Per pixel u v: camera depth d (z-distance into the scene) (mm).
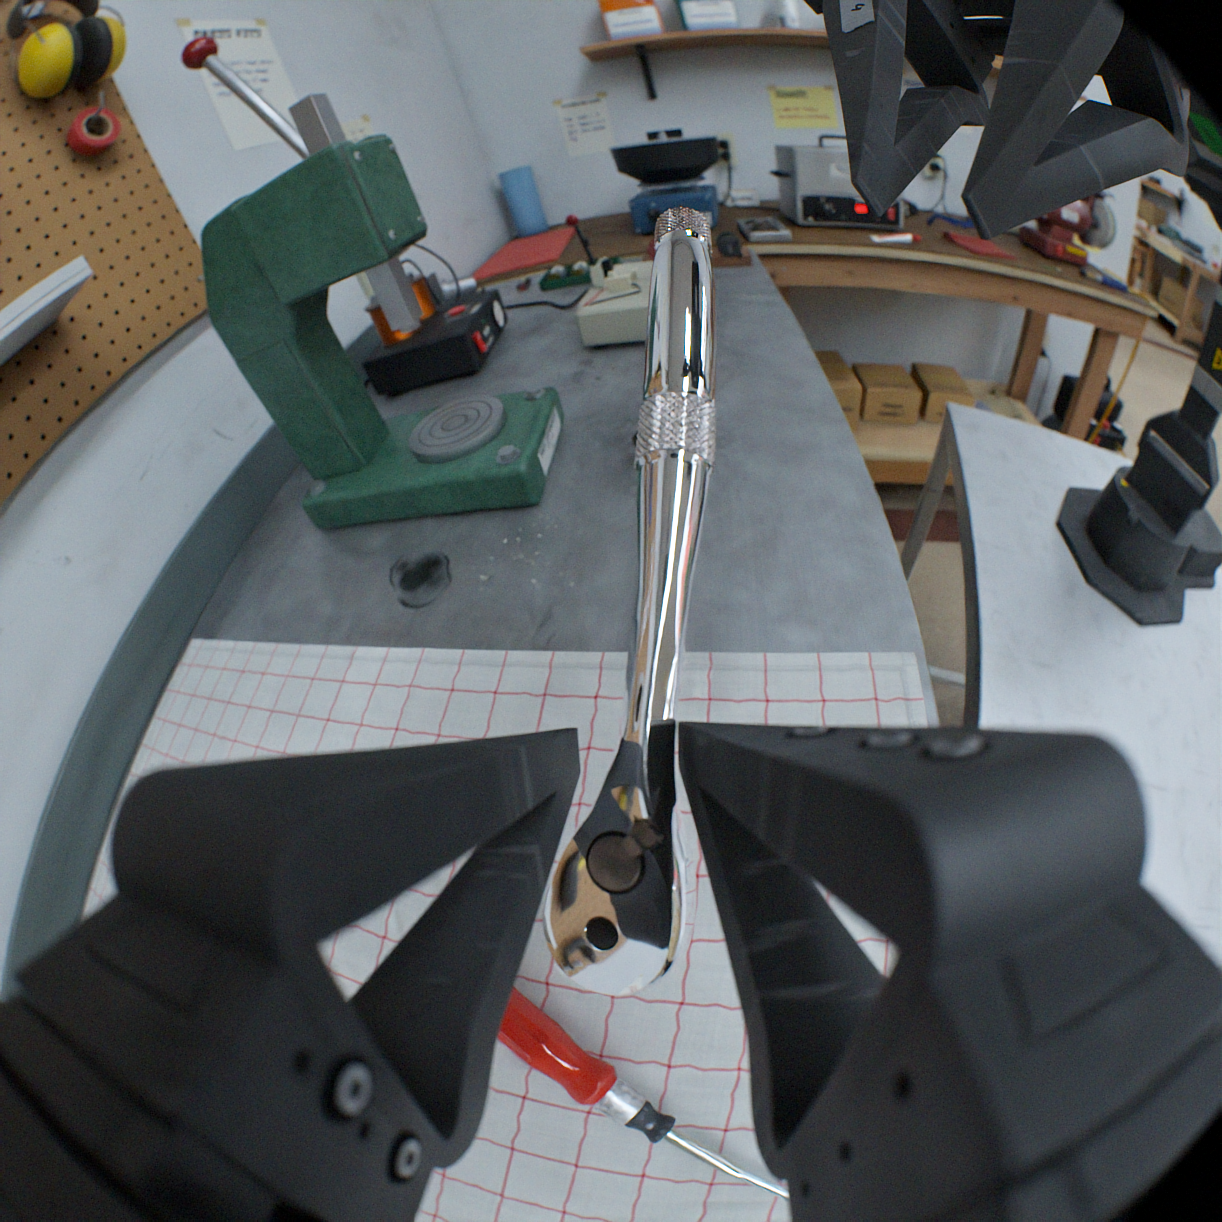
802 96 774
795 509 344
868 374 1247
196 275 401
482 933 55
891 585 285
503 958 53
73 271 206
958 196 836
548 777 76
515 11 689
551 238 1132
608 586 347
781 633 289
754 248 797
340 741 326
